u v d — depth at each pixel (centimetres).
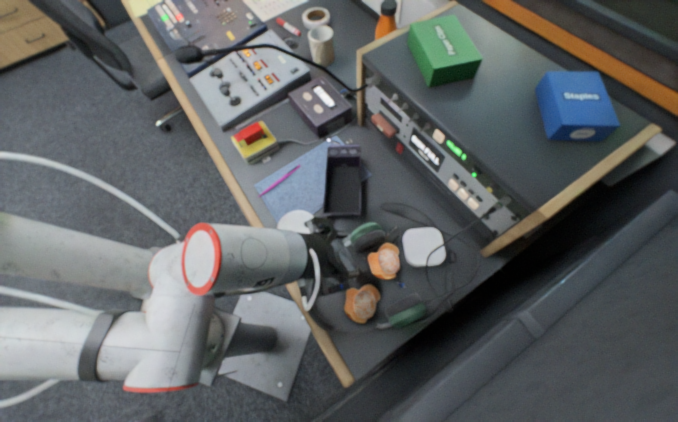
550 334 42.6
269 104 89.2
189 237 32.0
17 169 184.4
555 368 33.5
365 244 61.0
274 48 47.7
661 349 25.0
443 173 62.7
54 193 173.9
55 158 186.2
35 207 170.4
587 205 76.2
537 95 53.5
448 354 71.5
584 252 53.8
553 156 48.1
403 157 74.4
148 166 177.8
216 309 79.1
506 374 40.6
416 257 64.4
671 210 51.2
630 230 50.2
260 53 94.0
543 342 41.8
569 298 46.2
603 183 69.5
